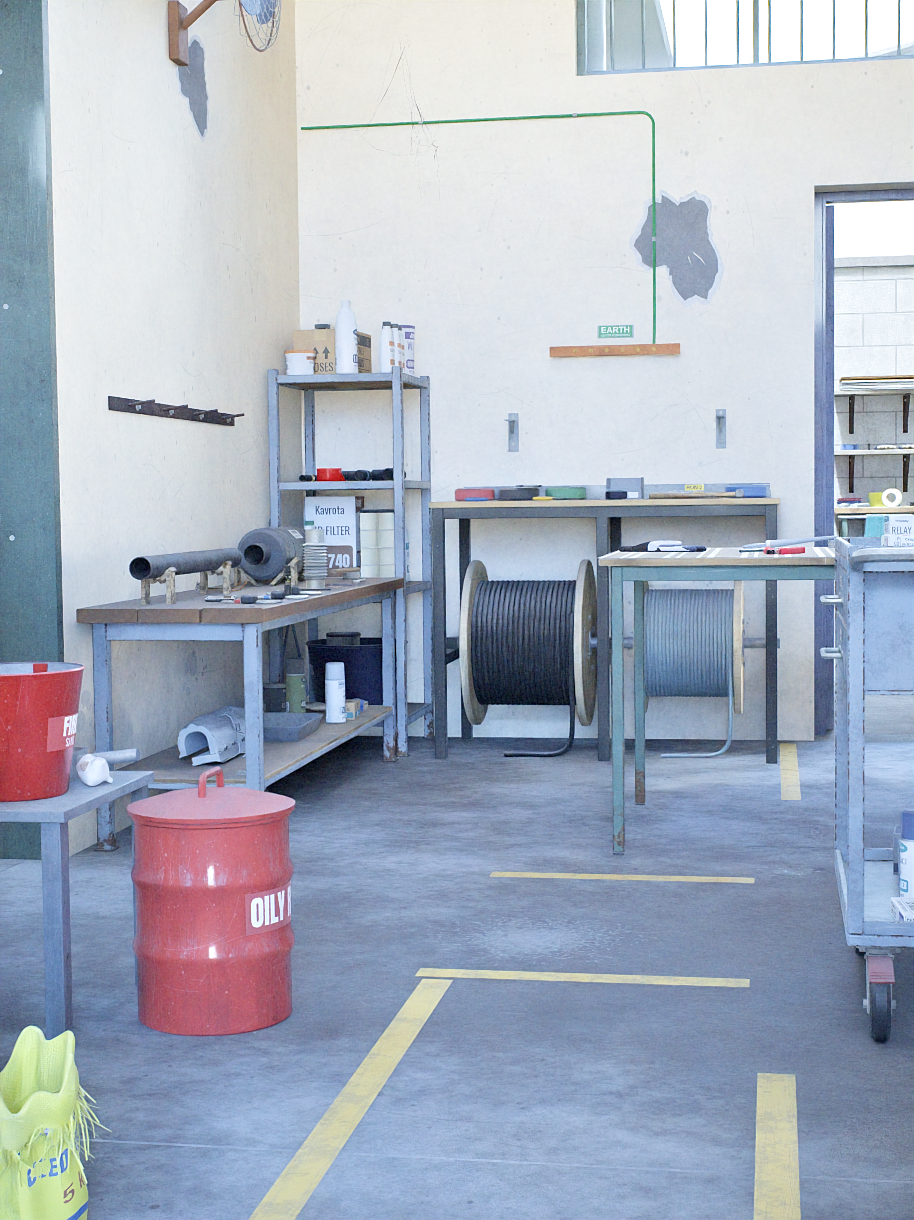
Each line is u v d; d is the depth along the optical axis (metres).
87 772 3.307
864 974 3.547
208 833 3.160
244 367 6.434
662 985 3.484
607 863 4.654
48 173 4.684
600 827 5.165
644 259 6.944
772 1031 3.176
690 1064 2.997
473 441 7.101
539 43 6.963
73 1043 2.321
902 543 3.108
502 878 4.485
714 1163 2.551
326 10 7.097
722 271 6.896
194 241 5.879
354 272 7.141
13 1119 2.182
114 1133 2.701
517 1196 2.438
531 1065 3.002
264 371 6.687
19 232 4.691
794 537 6.912
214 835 3.161
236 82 6.342
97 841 4.903
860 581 3.055
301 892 4.352
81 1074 2.982
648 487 6.857
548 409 7.043
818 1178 2.495
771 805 5.499
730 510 6.330
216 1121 2.748
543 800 5.639
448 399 7.108
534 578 7.093
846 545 3.137
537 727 7.127
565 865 4.635
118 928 4.005
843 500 11.596
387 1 7.054
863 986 3.460
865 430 11.707
